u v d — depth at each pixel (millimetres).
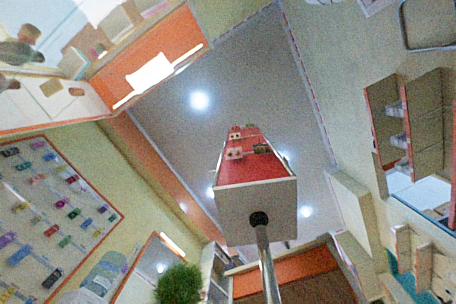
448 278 1568
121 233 1991
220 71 2681
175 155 3282
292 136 3131
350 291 679
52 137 1747
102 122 2414
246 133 1011
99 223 1798
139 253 2079
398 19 956
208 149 3233
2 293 936
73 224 1561
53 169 1613
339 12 1388
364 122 1835
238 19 2191
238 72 2688
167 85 2761
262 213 435
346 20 1364
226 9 1787
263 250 340
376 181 2169
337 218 3975
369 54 1327
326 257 644
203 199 3720
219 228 4035
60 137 1830
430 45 880
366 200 2515
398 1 917
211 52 2569
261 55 2588
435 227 1628
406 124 1034
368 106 1298
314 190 3632
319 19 1676
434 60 899
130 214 2237
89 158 2059
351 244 3596
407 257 2148
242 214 451
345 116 2149
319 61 2083
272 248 4392
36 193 1395
